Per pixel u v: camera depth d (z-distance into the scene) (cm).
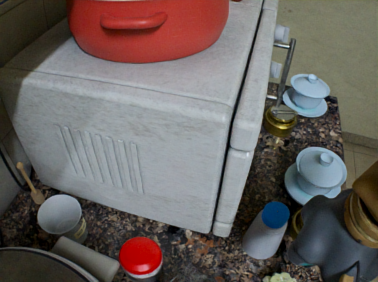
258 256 45.9
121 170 41.7
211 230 50.5
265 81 35.5
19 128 42.4
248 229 46.8
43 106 36.8
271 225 40.4
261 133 67.5
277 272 44.8
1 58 42.5
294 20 147.1
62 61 37.5
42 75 35.1
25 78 34.9
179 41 34.7
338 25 140.4
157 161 37.9
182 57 37.6
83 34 34.8
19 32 44.8
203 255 47.2
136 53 34.9
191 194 41.0
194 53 38.1
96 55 37.1
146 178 41.3
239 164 34.2
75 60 37.6
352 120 178.8
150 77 34.8
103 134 37.2
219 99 32.3
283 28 60.1
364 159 179.6
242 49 40.2
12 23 42.4
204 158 35.1
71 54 38.7
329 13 137.6
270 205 41.6
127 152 38.4
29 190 52.6
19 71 36.0
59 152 43.4
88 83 33.8
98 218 51.2
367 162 177.7
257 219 43.1
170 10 31.6
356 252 21.3
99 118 35.3
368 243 20.2
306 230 25.2
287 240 49.0
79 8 32.6
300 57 161.3
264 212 41.0
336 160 52.6
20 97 37.0
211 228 50.8
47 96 35.2
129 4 30.4
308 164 51.4
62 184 50.6
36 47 40.6
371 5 125.8
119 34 32.9
